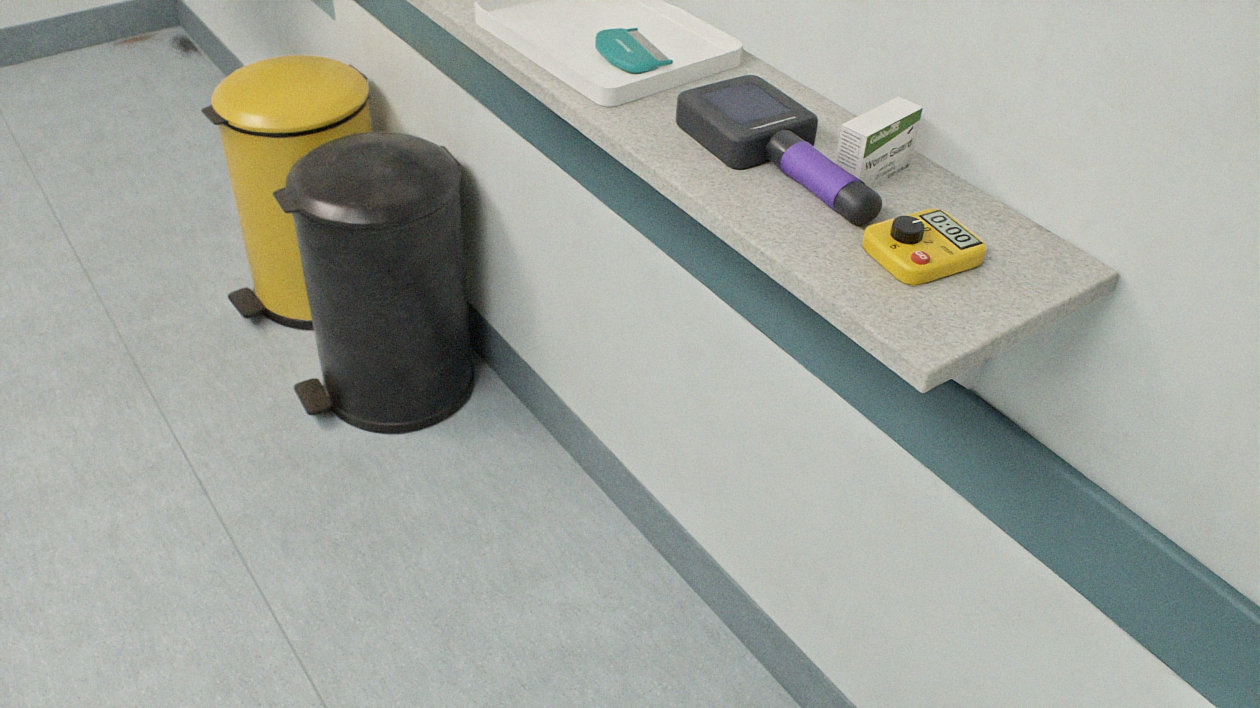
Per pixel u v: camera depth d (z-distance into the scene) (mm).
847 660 1507
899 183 1019
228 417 2078
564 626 1749
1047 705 1199
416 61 1989
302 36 2464
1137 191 887
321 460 2003
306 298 2229
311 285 1903
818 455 1392
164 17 3333
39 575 1781
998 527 1165
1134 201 892
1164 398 935
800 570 1525
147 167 2743
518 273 1950
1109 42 860
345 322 1901
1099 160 906
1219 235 841
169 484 1944
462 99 1885
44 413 2067
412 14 1887
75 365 2173
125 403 2096
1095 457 1022
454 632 1732
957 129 1020
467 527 1896
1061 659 1155
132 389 2126
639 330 1661
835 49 1113
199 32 3201
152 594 1763
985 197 1007
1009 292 896
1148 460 972
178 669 1660
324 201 1773
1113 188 904
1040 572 1136
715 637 1743
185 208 2609
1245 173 805
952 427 1143
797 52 1161
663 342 1614
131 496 1919
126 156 2780
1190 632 976
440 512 1920
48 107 2962
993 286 902
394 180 1807
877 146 979
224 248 2491
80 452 1994
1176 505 964
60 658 1664
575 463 2021
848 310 870
